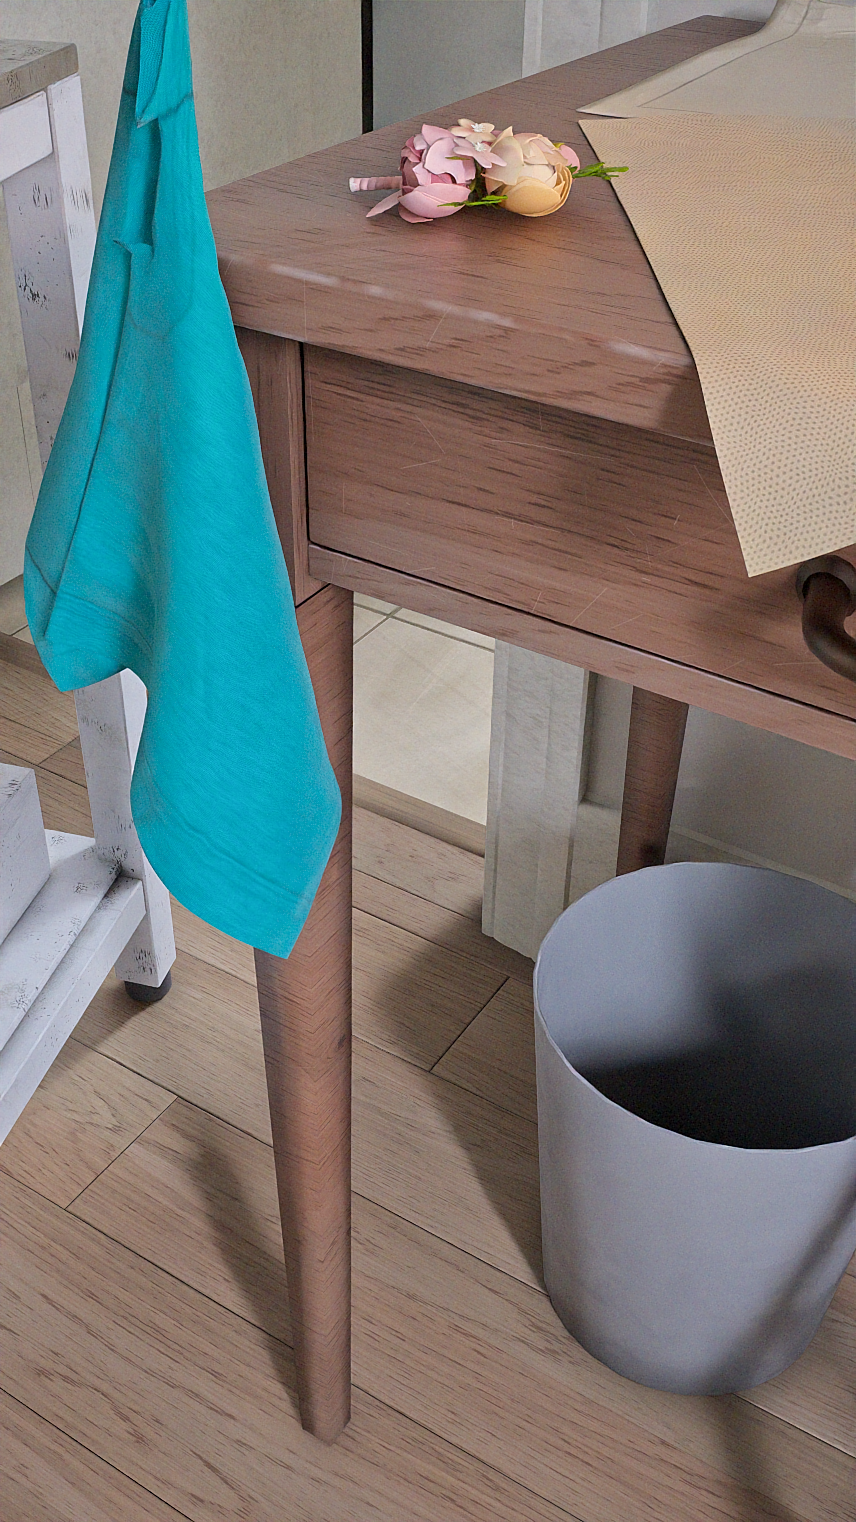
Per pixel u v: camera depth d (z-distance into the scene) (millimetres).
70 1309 1016
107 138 1683
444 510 517
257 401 530
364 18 2350
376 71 2192
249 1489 916
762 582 463
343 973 718
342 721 632
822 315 436
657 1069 1076
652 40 769
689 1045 1065
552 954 940
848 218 513
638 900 989
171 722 527
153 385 497
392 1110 1162
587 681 1114
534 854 1235
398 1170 1115
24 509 1764
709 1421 956
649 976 1028
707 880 991
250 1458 932
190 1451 935
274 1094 759
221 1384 973
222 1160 1121
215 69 1793
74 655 596
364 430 518
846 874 1092
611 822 1173
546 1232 990
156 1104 1163
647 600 490
